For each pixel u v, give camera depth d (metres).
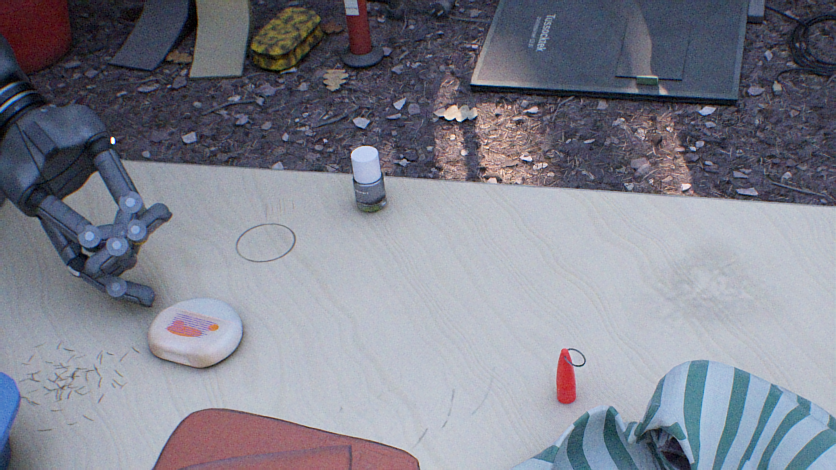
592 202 1.441
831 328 1.291
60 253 1.336
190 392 1.278
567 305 1.332
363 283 1.371
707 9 2.986
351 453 1.211
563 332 1.307
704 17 2.964
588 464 1.174
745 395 1.122
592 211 1.430
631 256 1.378
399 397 1.259
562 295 1.343
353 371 1.285
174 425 1.249
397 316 1.335
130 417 1.259
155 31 3.035
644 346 1.288
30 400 1.281
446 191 1.467
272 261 1.402
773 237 1.386
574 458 1.183
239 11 3.012
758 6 2.976
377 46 2.958
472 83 2.835
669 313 1.317
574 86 2.807
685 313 1.316
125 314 1.358
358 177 1.420
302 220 1.446
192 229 1.446
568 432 1.151
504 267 1.376
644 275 1.357
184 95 2.889
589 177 2.622
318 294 1.363
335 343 1.313
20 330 1.350
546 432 1.219
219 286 1.380
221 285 1.381
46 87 2.939
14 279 1.405
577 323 1.314
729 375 1.119
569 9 3.016
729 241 1.385
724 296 1.329
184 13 3.040
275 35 2.934
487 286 1.358
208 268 1.400
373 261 1.394
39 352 1.327
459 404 1.248
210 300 1.335
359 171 1.414
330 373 1.285
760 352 1.274
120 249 1.296
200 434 1.237
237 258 1.409
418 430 1.229
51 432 1.251
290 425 1.240
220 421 1.248
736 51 2.866
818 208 1.414
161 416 1.258
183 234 1.441
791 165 2.611
